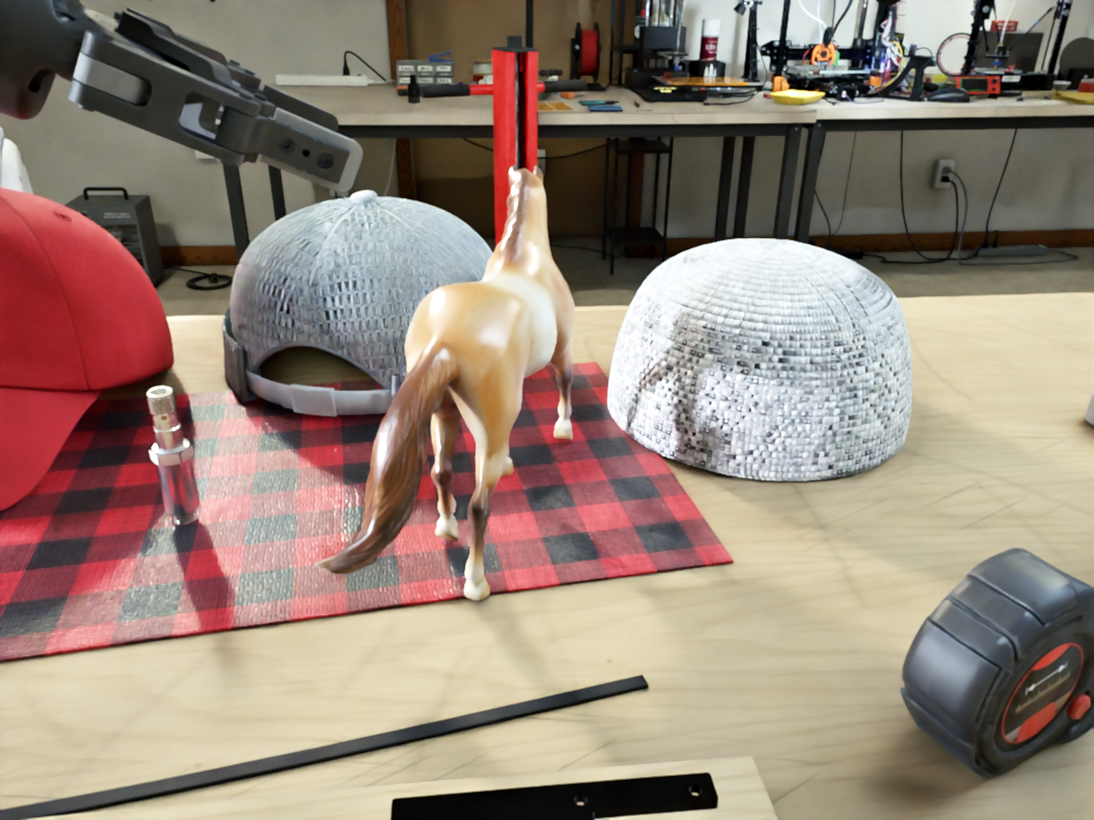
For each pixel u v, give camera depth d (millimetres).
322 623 374
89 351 494
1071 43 3282
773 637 370
